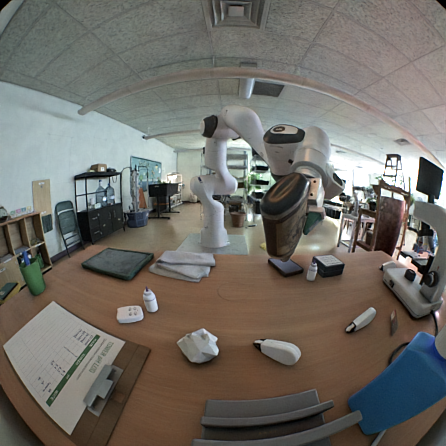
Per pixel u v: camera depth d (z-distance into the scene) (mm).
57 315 194
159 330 257
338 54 725
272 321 290
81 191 2377
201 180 831
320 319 272
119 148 3436
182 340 198
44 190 1396
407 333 130
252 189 8100
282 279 444
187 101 2766
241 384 158
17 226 891
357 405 60
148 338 232
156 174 6074
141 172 4872
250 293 388
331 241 3015
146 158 5080
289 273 451
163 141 6046
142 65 1234
